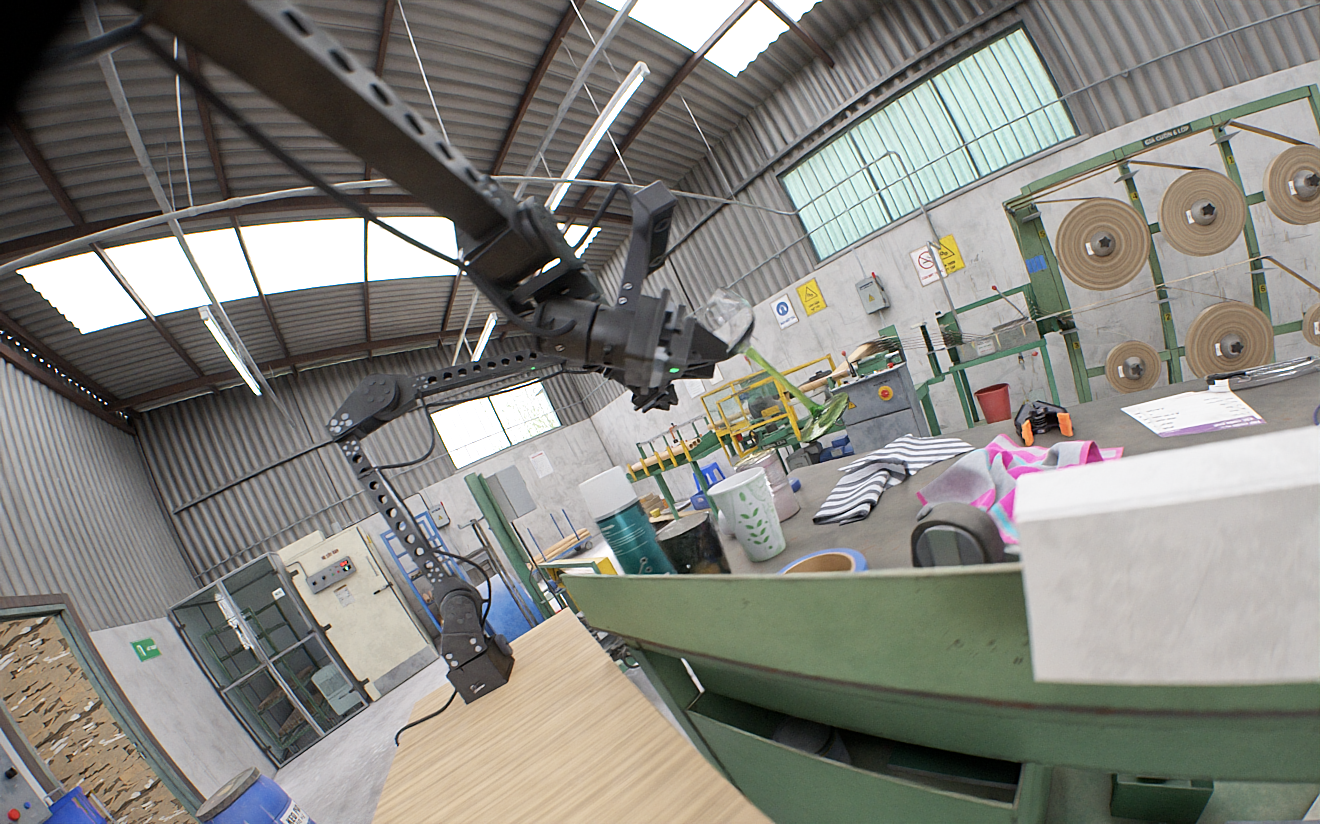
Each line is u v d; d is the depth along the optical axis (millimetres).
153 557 2064
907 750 561
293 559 2869
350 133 119
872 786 347
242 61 59
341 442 494
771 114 2864
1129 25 1130
